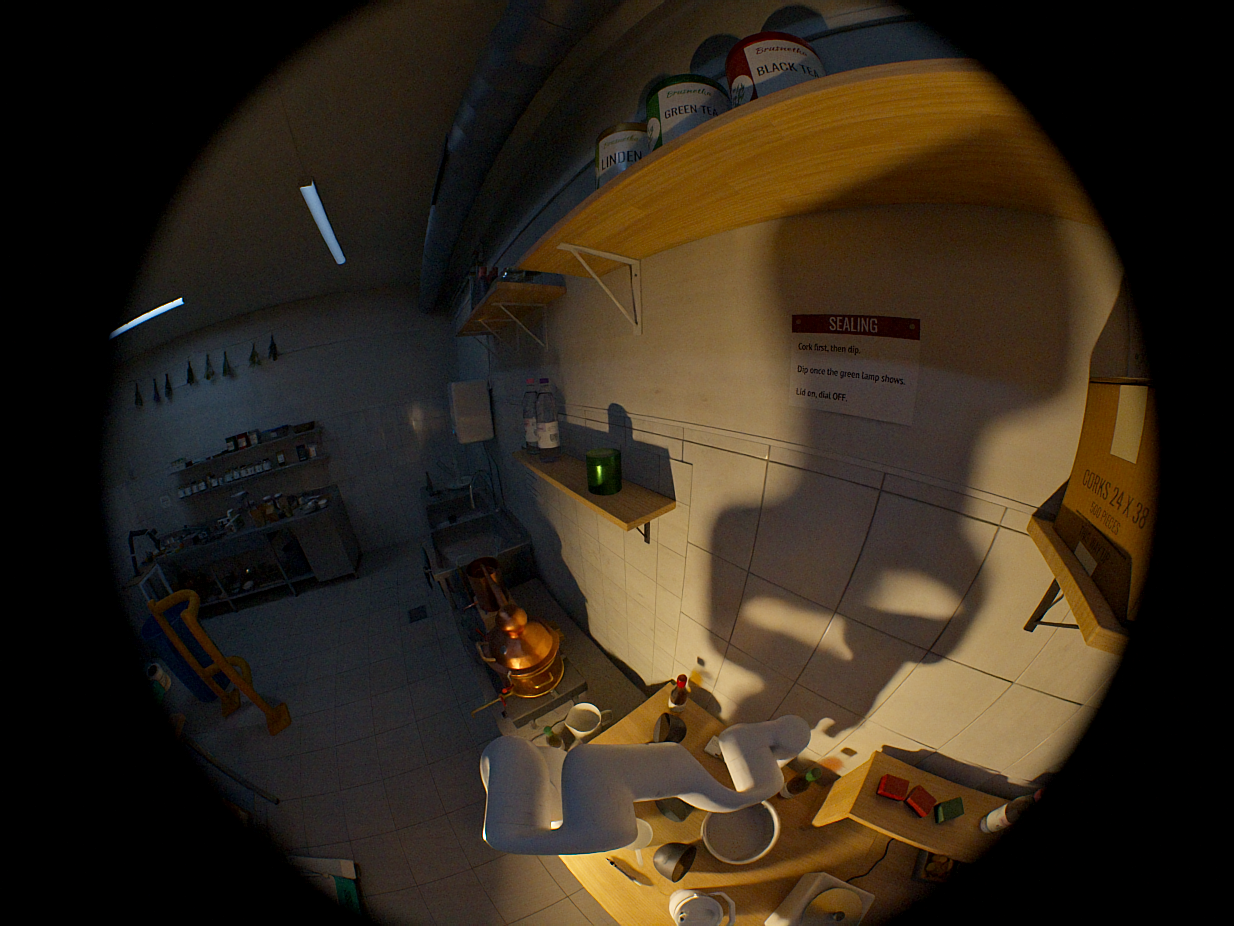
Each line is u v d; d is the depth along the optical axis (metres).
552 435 0.949
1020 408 0.154
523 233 1.036
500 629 0.872
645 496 0.715
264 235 0.590
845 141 0.136
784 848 0.258
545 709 0.901
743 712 0.639
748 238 0.396
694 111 0.213
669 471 0.684
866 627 0.368
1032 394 0.136
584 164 0.620
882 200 0.207
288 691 0.838
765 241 0.376
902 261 0.232
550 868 0.470
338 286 1.803
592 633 1.366
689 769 0.240
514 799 0.185
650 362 0.656
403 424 2.877
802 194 0.259
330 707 0.926
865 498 0.360
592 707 0.858
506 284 0.728
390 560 2.688
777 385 0.442
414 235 1.503
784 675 0.519
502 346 1.463
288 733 0.565
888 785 0.204
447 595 1.446
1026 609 0.138
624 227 0.424
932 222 0.175
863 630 0.372
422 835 0.455
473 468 3.148
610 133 0.318
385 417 2.710
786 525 0.480
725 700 0.691
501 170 1.064
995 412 0.186
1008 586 0.171
